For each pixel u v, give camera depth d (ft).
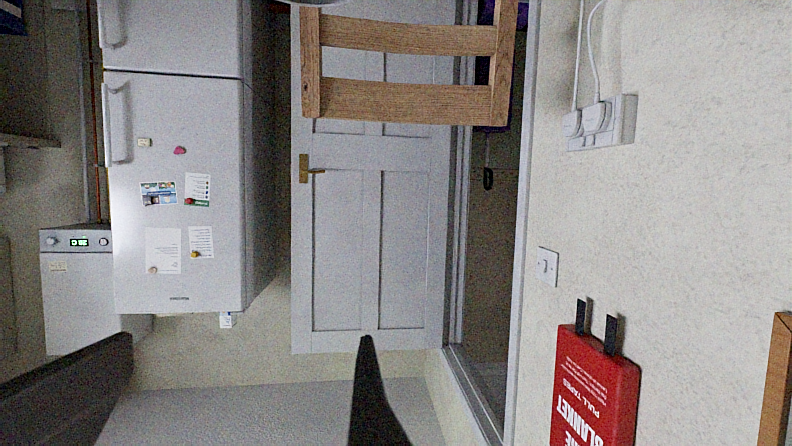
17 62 5.987
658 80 1.702
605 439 1.845
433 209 5.741
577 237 2.317
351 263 5.681
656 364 1.685
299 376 7.277
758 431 1.251
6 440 0.195
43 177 6.270
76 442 0.237
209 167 4.729
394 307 5.854
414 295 5.884
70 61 6.157
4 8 5.473
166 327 6.812
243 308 5.007
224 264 4.877
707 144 1.454
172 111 4.599
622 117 1.814
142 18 4.448
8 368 6.487
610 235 2.011
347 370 7.411
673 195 1.609
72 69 6.173
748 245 1.294
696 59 1.509
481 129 6.620
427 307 5.888
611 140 1.865
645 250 1.762
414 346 5.923
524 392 3.020
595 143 1.992
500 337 7.839
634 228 1.835
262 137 5.806
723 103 1.392
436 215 5.757
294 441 5.623
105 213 6.468
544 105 2.769
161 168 4.646
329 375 7.366
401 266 5.804
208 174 4.733
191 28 4.537
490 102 2.103
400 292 5.844
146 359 6.816
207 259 4.838
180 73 4.595
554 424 2.326
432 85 2.105
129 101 4.517
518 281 3.079
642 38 1.804
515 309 3.129
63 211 6.367
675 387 1.582
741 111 1.326
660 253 1.673
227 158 4.750
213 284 4.881
